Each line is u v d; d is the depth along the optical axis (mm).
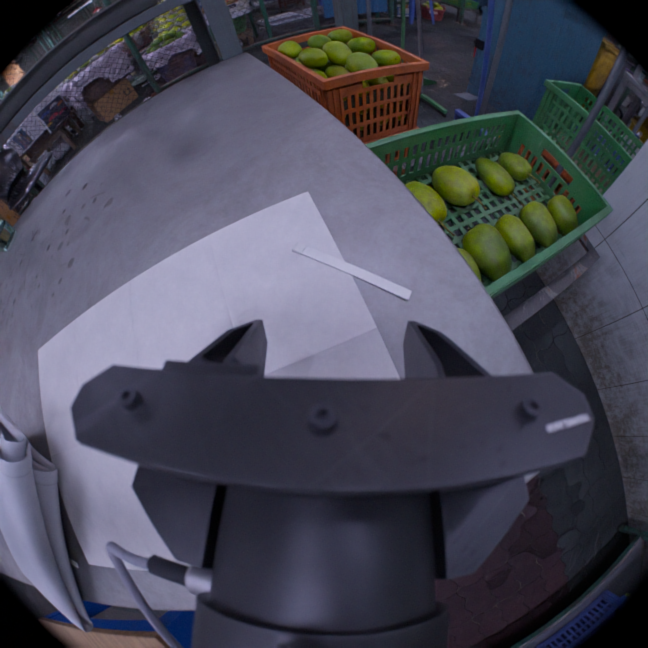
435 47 1567
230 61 283
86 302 188
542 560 630
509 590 615
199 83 270
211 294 171
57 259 212
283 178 191
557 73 698
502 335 145
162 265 183
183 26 1555
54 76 152
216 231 184
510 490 58
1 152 804
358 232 171
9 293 223
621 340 605
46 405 167
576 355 842
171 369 58
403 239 167
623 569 347
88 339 176
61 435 158
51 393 170
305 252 168
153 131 246
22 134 1116
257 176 195
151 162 225
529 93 879
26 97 152
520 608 563
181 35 1395
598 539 579
